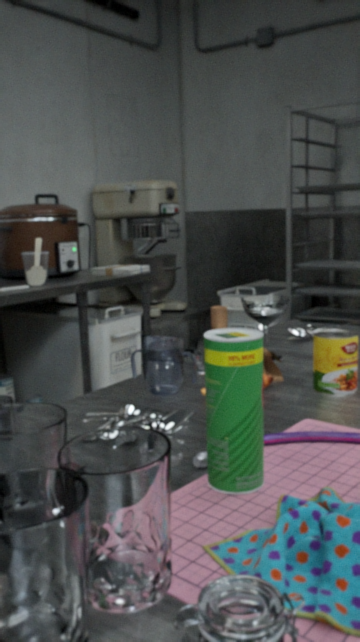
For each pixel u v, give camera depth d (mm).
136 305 3558
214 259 4399
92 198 3684
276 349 1390
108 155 3773
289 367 1226
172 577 523
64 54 3416
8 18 3089
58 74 3390
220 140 4219
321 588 491
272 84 3931
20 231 2739
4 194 3148
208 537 586
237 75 4066
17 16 3134
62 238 2802
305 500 586
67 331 2835
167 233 4337
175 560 549
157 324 3274
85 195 3633
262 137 4031
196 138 4330
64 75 3427
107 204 3505
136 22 3893
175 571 532
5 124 3121
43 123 3327
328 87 3723
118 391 1096
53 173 3413
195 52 4225
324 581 496
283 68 3871
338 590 486
